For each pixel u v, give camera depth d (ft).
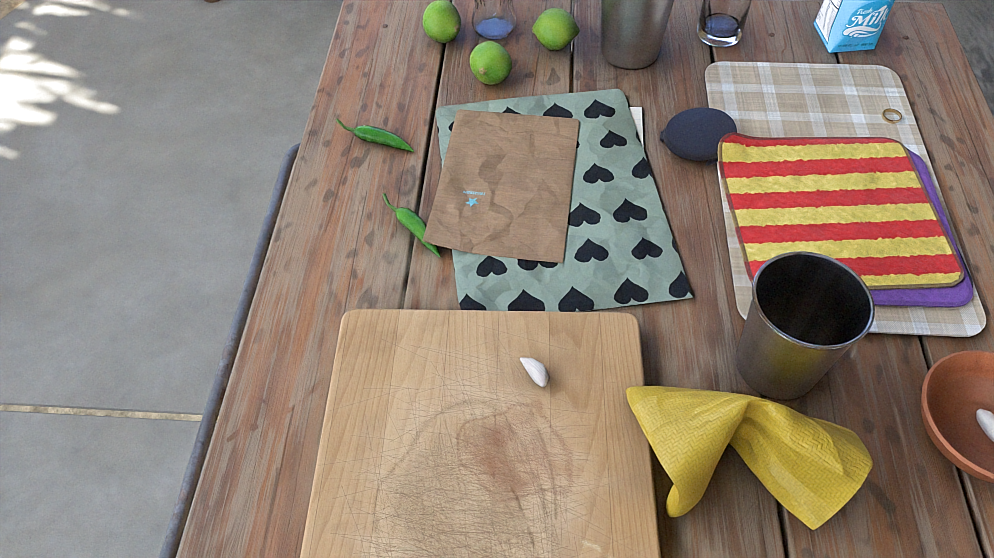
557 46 2.835
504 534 1.786
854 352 2.129
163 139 6.738
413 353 2.074
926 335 2.154
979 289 2.239
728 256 2.332
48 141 6.758
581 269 2.298
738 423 1.735
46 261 5.979
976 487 1.899
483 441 1.922
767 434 1.782
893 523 1.854
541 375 1.968
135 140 6.739
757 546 1.831
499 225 2.400
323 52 7.382
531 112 2.699
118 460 5.007
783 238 2.315
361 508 1.830
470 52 2.919
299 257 2.367
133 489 4.891
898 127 2.608
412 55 2.917
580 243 2.356
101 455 5.030
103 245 6.059
